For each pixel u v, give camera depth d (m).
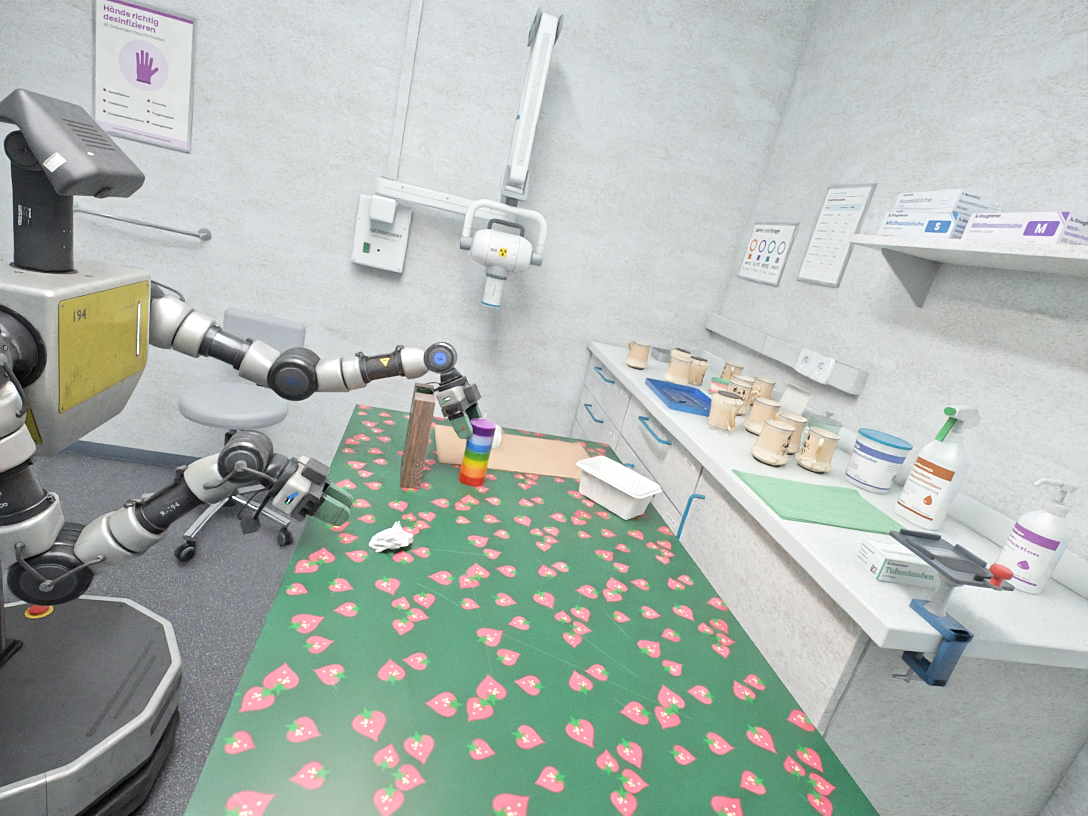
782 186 2.215
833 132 1.962
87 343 0.869
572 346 2.508
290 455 2.495
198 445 2.429
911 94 1.639
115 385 0.980
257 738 0.603
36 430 0.837
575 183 2.297
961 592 0.914
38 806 0.943
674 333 2.550
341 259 2.271
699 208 2.392
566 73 2.169
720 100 2.270
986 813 1.003
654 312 2.508
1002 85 1.358
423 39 2.073
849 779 0.731
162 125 2.045
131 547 0.848
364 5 2.018
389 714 0.668
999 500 1.193
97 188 0.836
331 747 0.612
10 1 1.887
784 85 2.284
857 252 1.741
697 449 1.366
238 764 0.572
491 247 1.989
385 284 2.323
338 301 2.320
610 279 2.437
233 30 1.991
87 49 1.954
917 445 1.412
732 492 1.186
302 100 2.084
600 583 1.030
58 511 0.834
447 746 0.645
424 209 2.253
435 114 2.154
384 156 2.176
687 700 0.800
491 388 2.519
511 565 1.020
